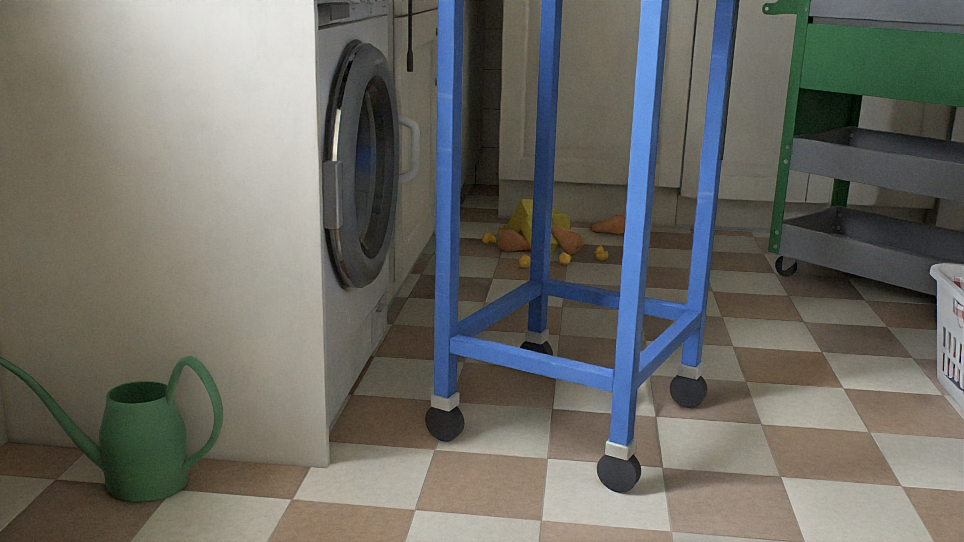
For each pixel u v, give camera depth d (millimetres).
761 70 2965
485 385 1961
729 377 2030
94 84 1462
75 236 1543
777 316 2400
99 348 1601
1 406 1656
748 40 2942
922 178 2329
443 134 1550
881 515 1523
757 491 1585
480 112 3602
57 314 1590
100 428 1504
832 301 2522
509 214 3264
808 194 3063
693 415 1851
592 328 2288
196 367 1476
